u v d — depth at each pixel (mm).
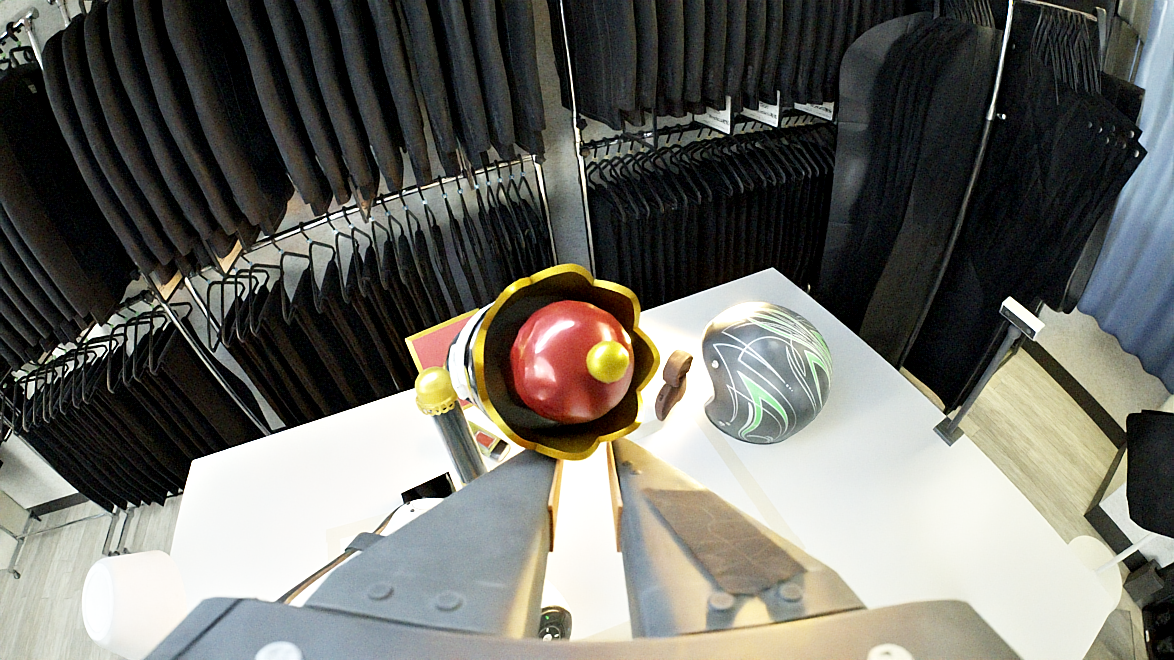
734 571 67
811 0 956
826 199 1748
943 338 1514
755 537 78
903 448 767
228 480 873
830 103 1317
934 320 1534
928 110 798
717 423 859
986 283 942
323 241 1486
